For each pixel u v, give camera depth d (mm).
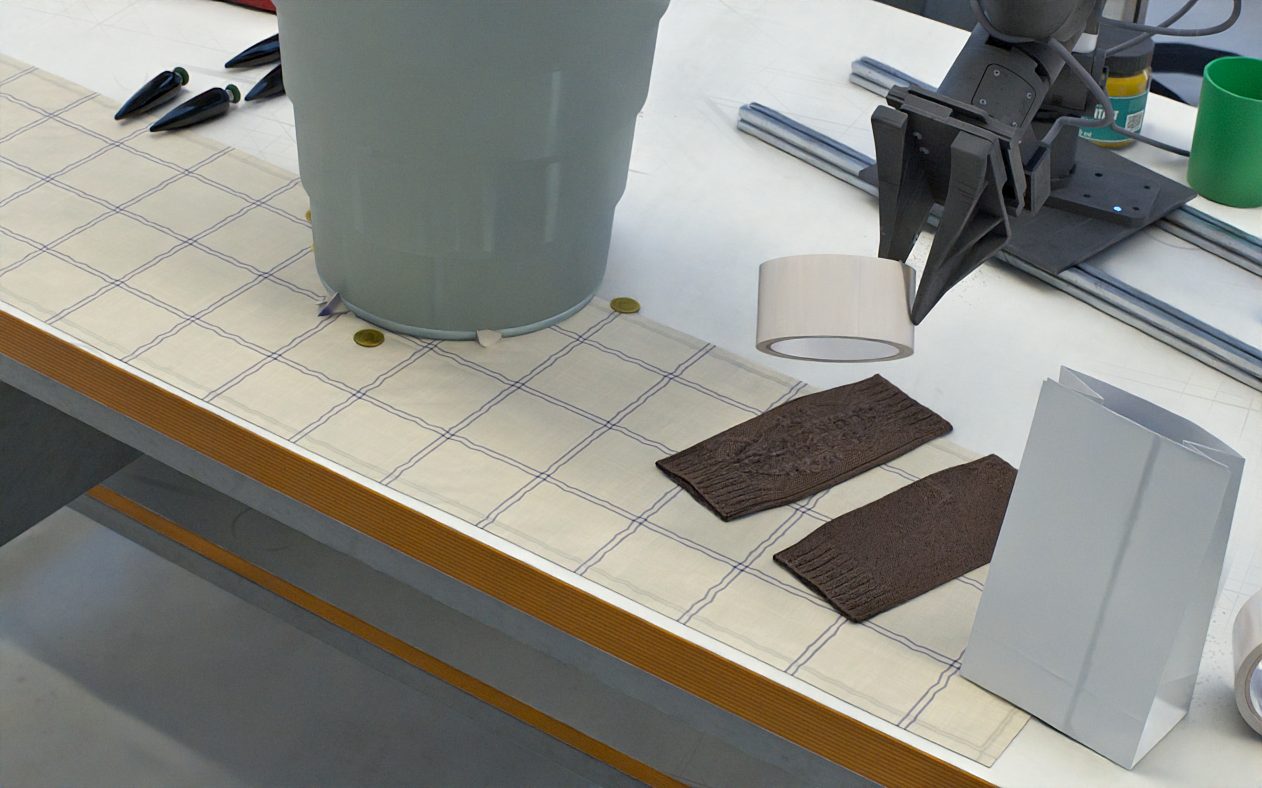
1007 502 1535
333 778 2373
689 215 1839
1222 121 1875
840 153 1898
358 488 1521
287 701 2466
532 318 1670
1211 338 1696
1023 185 1373
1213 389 1676
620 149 1641
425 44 1499
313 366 1628
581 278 1685
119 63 2003
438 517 1495
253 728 2428
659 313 1715
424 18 1487
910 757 1344
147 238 1759
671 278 1758
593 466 1550
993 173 1324
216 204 1808
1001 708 1371
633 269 1765
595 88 1564
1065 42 1371
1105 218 1818
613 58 1562
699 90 2023
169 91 1934
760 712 1399
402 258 1627
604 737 2009
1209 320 1756
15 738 2389
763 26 2141
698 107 1996
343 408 1588
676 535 1493
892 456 1573
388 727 2443
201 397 1588
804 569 1462
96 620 2555
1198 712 1379
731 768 1986
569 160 1594
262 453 1563
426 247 1609
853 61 2045
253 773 2371
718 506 1511
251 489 1612
